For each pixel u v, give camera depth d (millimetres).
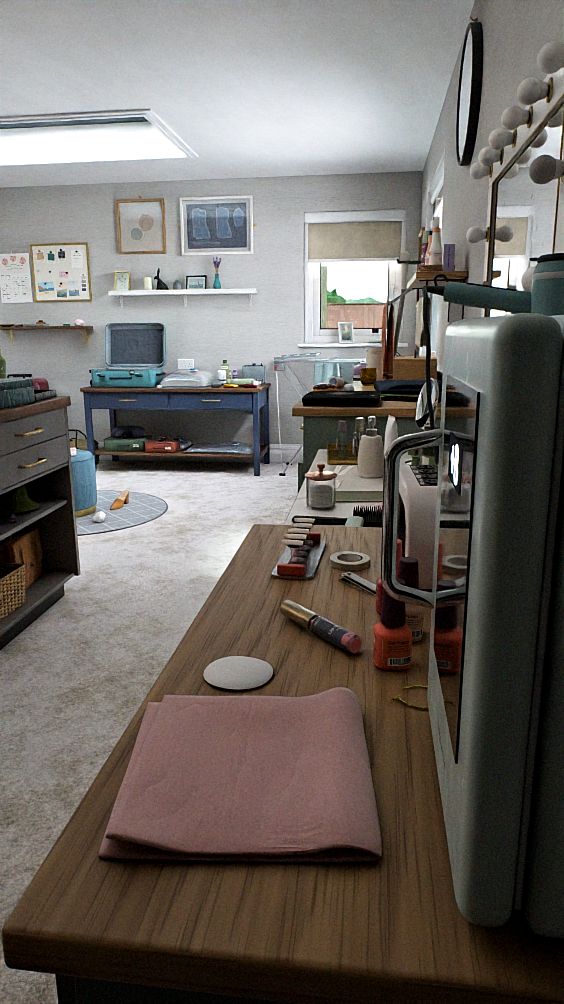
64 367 6317
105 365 6260
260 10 2723
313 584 752
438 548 417
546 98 1267
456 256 3066
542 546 263
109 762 444
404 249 5719
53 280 6126
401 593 451
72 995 351
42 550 3135
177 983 313
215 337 6066
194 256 5924
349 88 3617
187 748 440
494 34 2170
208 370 6144
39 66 3276
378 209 5637
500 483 257
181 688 535
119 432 5951
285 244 5800
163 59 3207
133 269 6020
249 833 368
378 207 5633
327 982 301
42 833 1655
